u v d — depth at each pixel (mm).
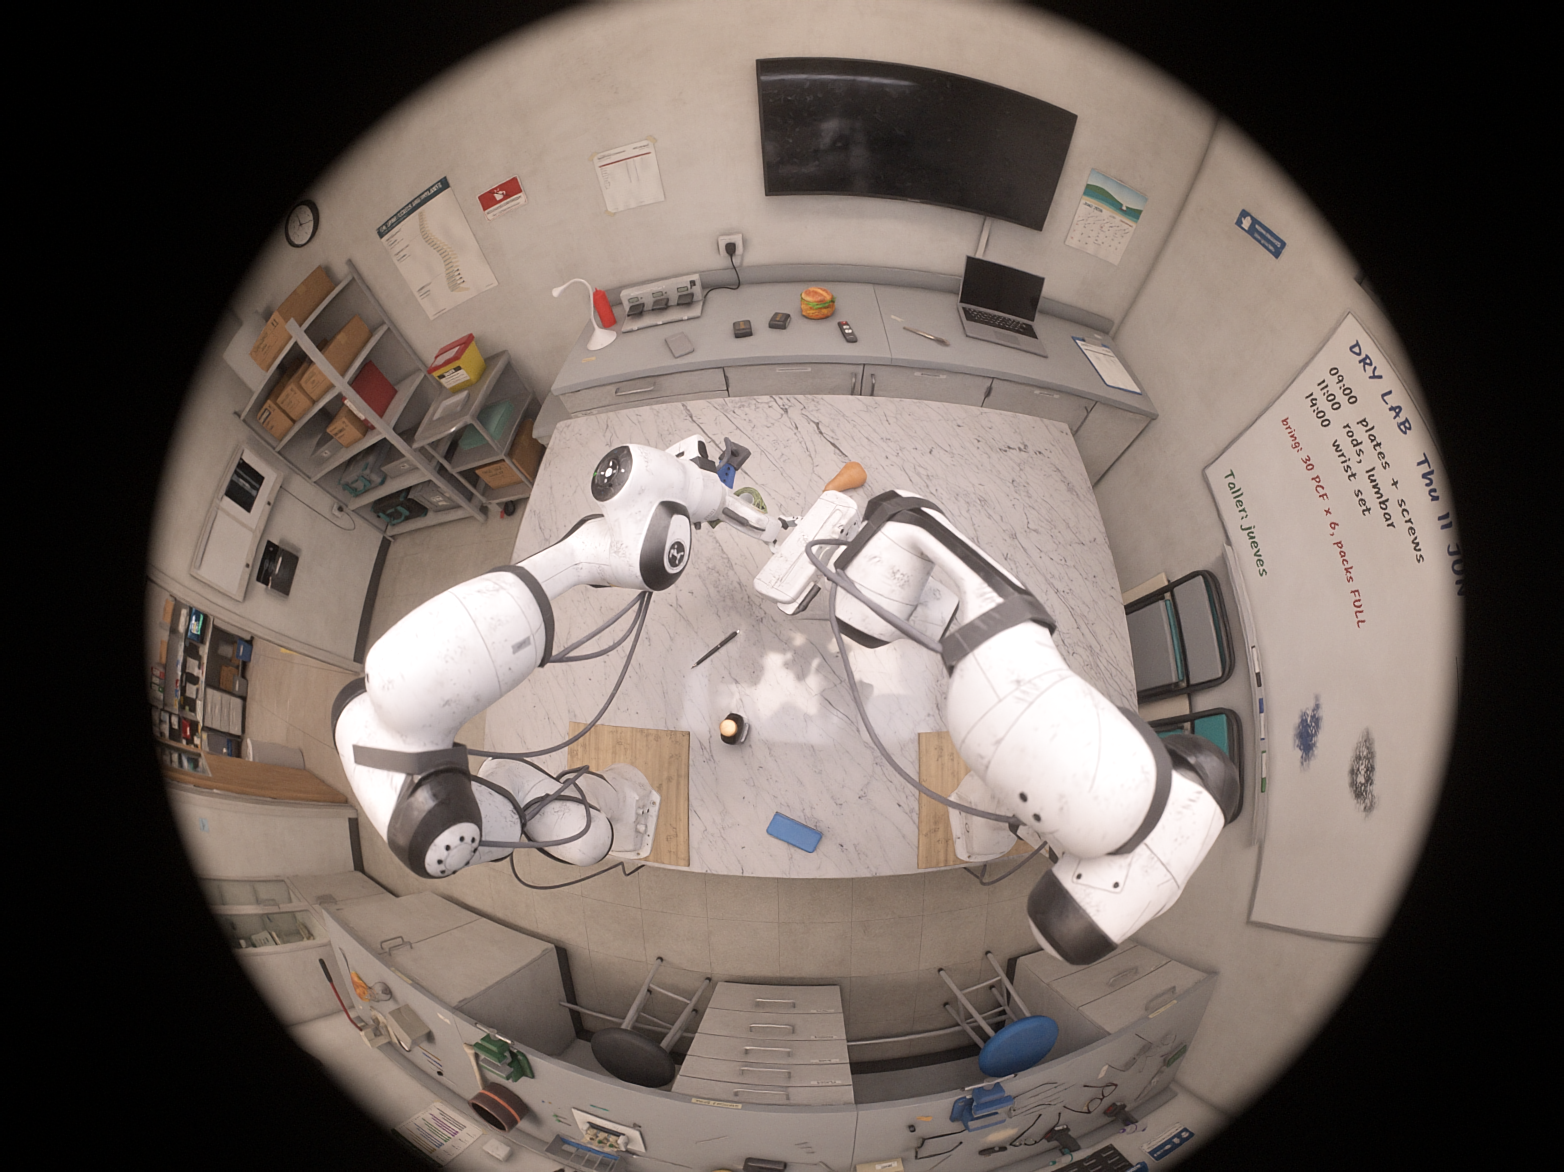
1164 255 717
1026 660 274
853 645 949
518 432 1685
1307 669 542
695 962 1387
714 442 1123
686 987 1341
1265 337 456
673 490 475
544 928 1394
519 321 1225
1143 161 365
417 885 1377
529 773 520
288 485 954
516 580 318
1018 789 240
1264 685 727
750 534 596
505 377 1518
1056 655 285
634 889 1489
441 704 232
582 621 974
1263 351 494
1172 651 1138
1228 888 669
